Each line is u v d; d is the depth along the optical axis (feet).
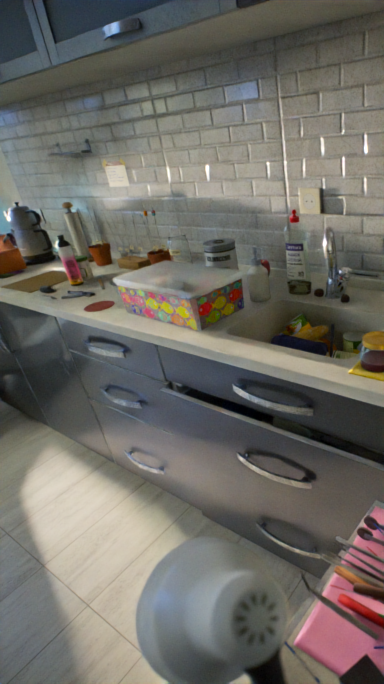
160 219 5.953
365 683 1.695
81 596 4.764
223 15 3.116
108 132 5.684
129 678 3.981
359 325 4.134
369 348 2.901
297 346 3.767
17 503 6.145
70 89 5.687
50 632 4.427
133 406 4.837
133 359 4.473
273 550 4.733
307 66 3.845
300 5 3.026
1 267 6.553
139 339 4.132
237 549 1.313
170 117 4.987
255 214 4.994
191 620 1.085
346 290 4.598
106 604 4.656
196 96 4.650
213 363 3.700
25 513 5.958
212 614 0.957
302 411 3.228
